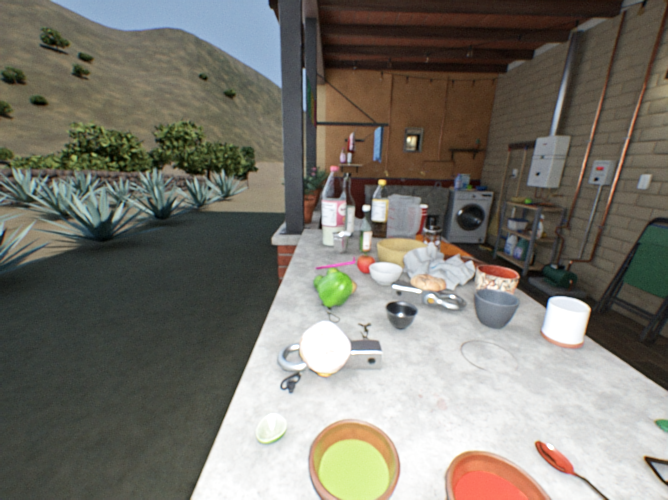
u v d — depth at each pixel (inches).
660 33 90.69
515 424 16.38
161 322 91.50
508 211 168.81
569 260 125.15
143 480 46.61
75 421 56.72
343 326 25.77
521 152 158.23
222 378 68.67
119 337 83.43
